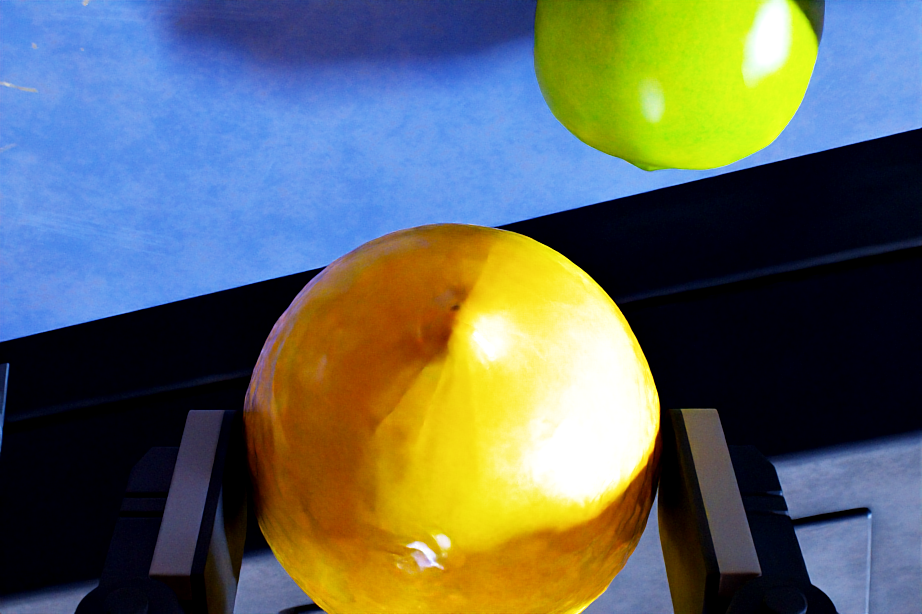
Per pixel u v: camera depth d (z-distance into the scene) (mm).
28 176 433
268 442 199
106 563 191
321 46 403
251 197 449
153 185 441
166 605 177
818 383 669
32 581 694
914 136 736
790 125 445
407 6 394
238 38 398
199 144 429
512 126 434
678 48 329
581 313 197
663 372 689
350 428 188
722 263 716
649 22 329
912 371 663
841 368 671
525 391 187
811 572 722
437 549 188
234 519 210
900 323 678
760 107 340
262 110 420
